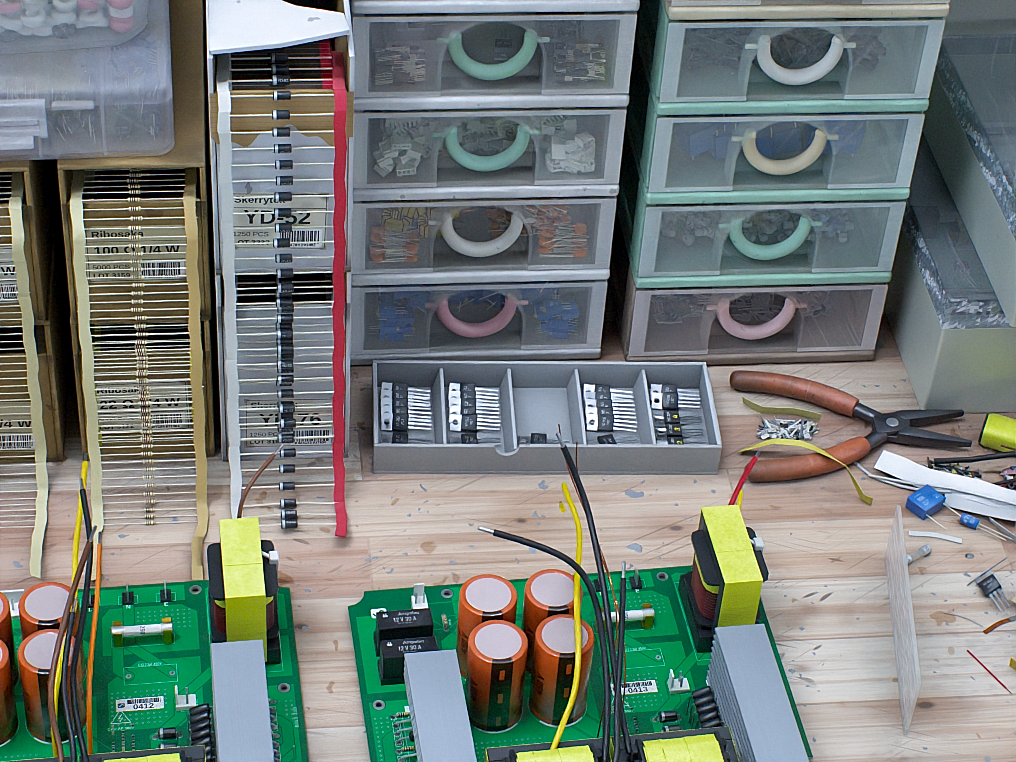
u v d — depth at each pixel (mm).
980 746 1174
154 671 1174
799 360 1392
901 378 1390
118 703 1157
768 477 1307
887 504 1305
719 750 1086
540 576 1168
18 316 1215
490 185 1293
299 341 1233
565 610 1152
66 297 1353
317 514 1268
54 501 1269
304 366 1259
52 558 1236
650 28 1311
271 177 1168
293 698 1166
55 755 1106
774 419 1355
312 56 1254
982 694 1201
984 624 1239
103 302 1195
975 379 1350
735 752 1102
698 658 1203
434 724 1098
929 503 1296
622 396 1349
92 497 1261
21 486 1276
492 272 1333
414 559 1251
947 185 1388
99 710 1153
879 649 1220
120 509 1267
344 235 1187
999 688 1204
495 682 1131
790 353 1390
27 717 1132
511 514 1282
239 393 1267
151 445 1251
